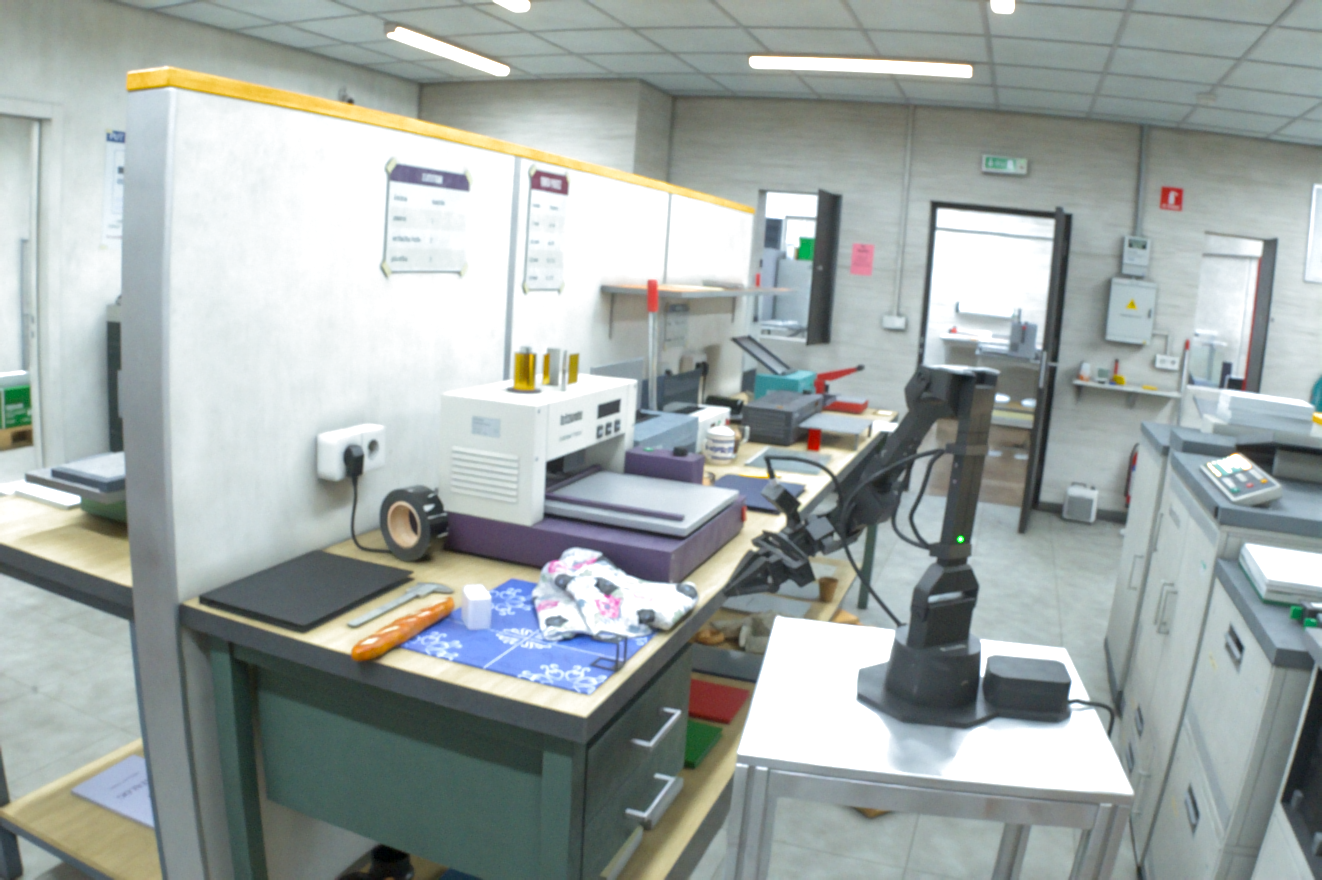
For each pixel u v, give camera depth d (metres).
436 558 1.800
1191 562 2.325
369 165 1.772
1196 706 2.038
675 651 1.544
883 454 1.361
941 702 1.250
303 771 1.526
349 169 1.719
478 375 2.268
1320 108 4.425
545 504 1.833
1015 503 6.587
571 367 1.934
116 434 4.540
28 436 6.122
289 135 1.554
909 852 2.424
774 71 5.661
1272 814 1.512
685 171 6.897
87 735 2.596
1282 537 2.013
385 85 6.410
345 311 1.775
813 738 1.172
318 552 1.724
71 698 2.798
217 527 1.526
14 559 1.613
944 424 9.998
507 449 1.761
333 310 1.741
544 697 1.268
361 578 1.612
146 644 1.481
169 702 1.484
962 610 1.288
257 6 4.441
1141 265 5.871
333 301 1.737
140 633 1.482
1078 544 5.604
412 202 1.915
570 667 1.362
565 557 1.723
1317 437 2.862
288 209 1.584
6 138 7.596
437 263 2.033
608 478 2.083
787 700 1.276
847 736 1.181
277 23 4.813
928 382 1.241
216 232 1.436
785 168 6.649
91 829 1.857
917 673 1.253
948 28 4.193
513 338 2.402
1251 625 1.692
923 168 6.327
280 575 1.586
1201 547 2.233
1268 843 1.497
